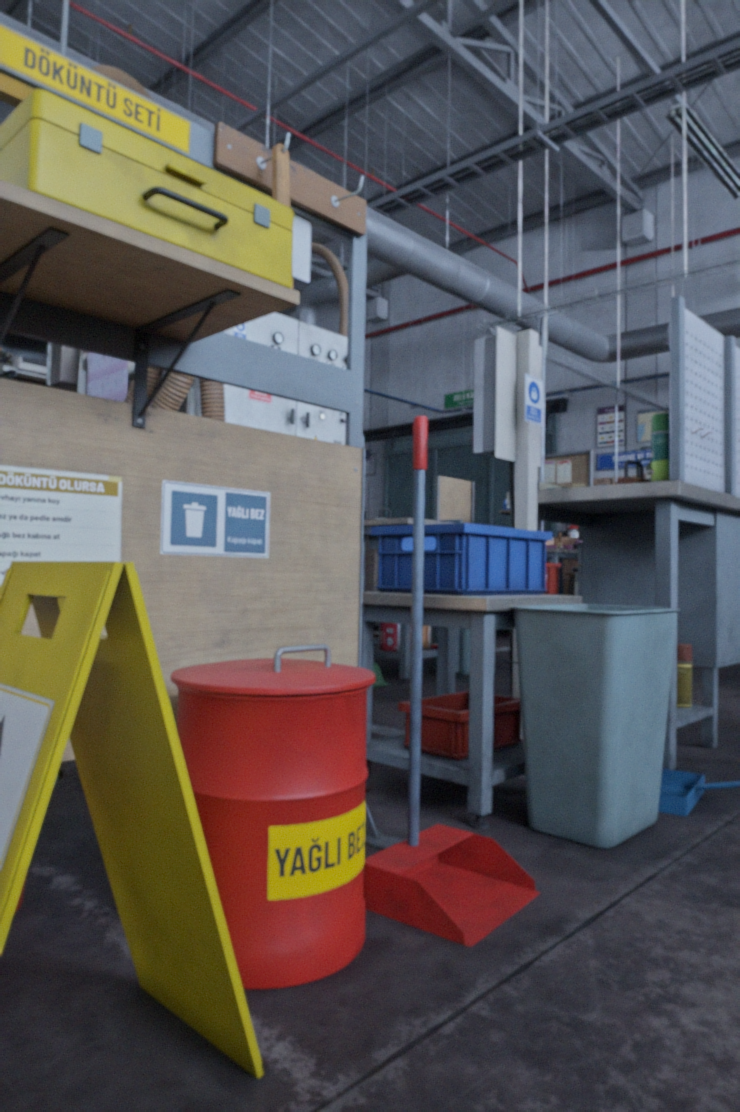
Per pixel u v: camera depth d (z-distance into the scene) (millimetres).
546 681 1604
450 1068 832
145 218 943
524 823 1683
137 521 1254
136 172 934
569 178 9385
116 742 825
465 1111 763
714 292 8665
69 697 662
